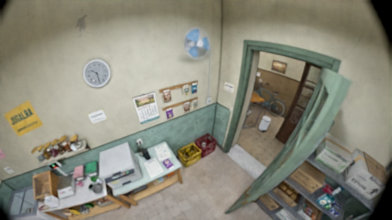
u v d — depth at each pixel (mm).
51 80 658
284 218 937
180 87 1633
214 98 2194
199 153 2267
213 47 1621
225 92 1988
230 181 1912
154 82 1391
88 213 1045
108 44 890
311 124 851
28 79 464
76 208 1033
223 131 2383
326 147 537
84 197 868
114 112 1255
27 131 563
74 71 793
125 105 1304
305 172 737
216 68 1861
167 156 1682
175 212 1461
